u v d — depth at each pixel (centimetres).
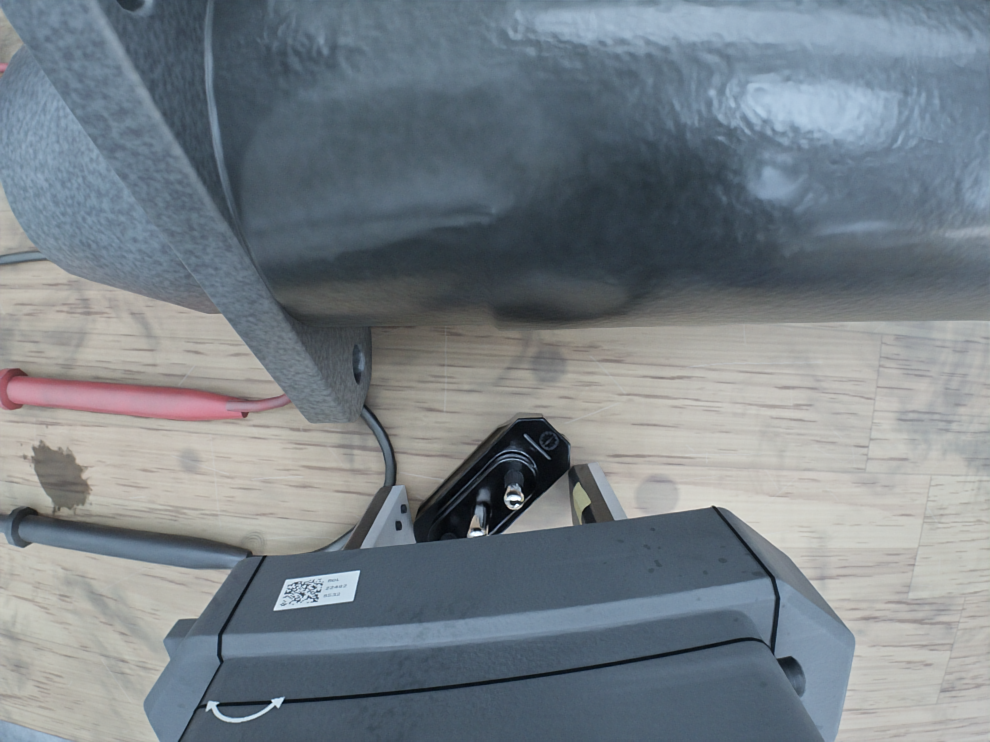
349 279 9.2
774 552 9.2
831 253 8.5
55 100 7.9
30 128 8.2
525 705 6.4
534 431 15.6
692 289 9.3
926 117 7.0
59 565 17.7
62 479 17.3
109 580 17.7
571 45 6.8
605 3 6.7
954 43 6.6
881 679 17.4
